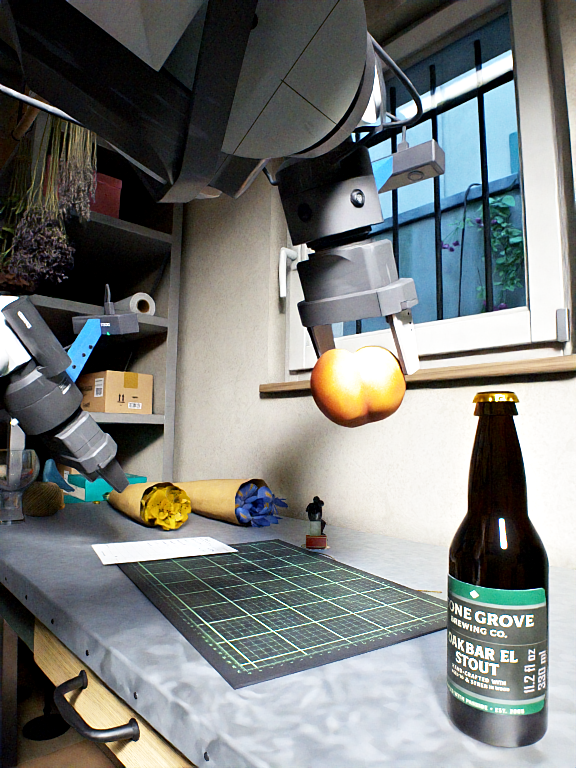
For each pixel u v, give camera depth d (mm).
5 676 1197
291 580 653
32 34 141
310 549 841
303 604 561
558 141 852
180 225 1634
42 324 573
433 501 920
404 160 518
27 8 136
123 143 176
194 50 174
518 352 884
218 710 343
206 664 414
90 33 144
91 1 133
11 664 1209
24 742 1360
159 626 494
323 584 637
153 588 607
